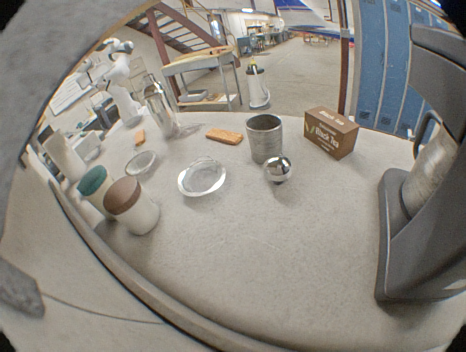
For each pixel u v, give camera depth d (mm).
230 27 5573
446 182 81
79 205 473
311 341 164
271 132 354
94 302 94
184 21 2650
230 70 4938
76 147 972
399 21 606
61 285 74
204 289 256
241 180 404
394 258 158
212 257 294
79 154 1007
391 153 360
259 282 249
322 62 4562
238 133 512
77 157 585
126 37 2509
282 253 274
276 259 270
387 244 195
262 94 2446
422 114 1131
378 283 175
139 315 137
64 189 581
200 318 195
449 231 64
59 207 340
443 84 65
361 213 282
